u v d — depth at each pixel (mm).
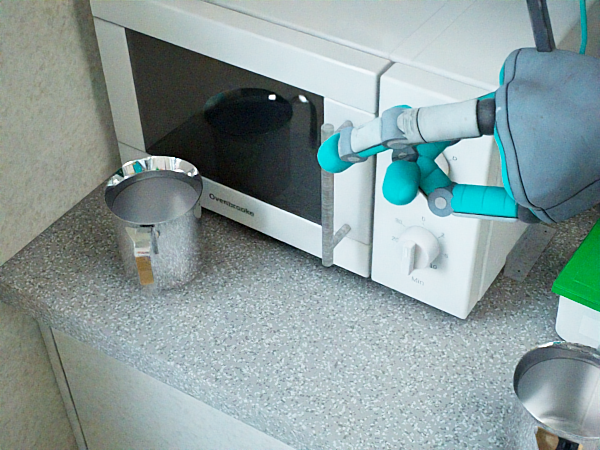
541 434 728
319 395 865
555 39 825
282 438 868
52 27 951
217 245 1023
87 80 1027
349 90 817
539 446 738
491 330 923
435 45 819
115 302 960
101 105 1063
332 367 890
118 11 930
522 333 919
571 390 810
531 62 464
